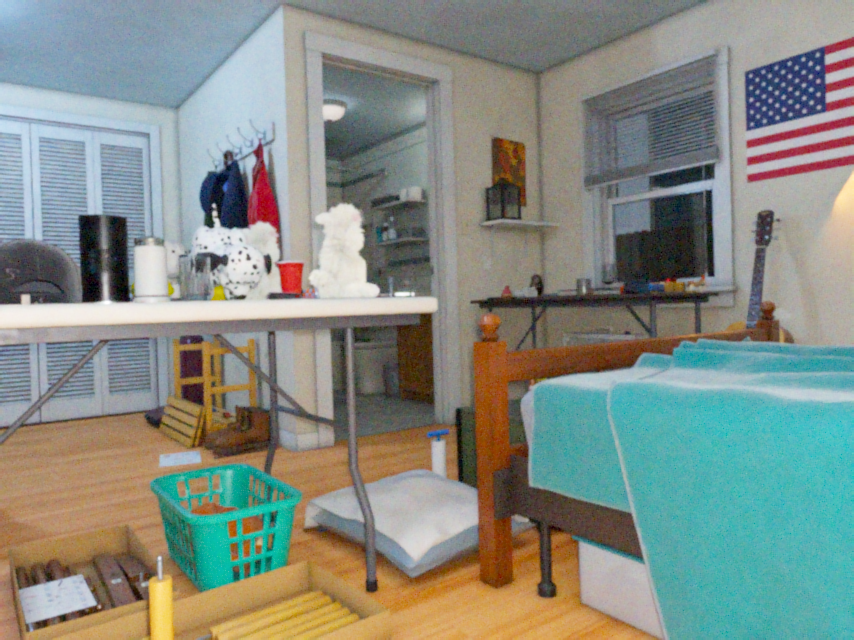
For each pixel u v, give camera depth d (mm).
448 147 3754
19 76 4002
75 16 3224
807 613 1031
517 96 4116
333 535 1991
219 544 1562
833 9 2792
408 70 3586
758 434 1088
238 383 3846
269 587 1546
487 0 3187
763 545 1085
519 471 1582
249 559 1612
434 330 3839
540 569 1691
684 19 3364
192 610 1428
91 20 3273
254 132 3510
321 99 3265
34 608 1470
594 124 3888
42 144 4239
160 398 4627
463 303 3834
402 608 1496
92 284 1390
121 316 1221
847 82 2756
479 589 1583
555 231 4144
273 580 1552
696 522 1176
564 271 4092
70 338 1213
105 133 4463
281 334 3296
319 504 1960
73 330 1216
